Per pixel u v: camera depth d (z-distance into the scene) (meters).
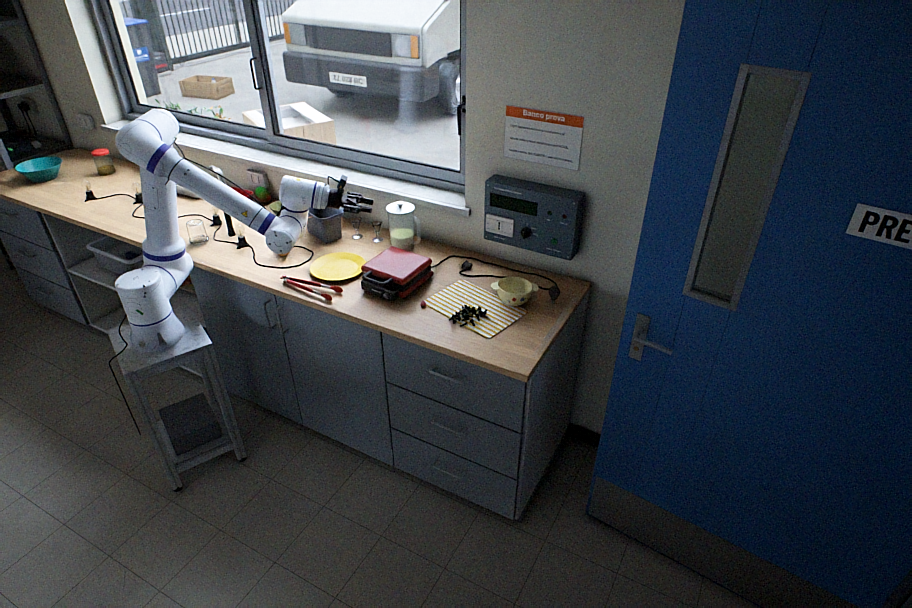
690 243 1.652
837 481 1.728
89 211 2.894
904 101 1.225
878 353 1.492
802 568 1.953
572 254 2.256
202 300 2.655
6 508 2.490
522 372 1.906
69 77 3.356
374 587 2.217
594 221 2.228
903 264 1.367
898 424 1.546
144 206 2.195
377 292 2.248
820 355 1.583
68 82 3.385
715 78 1.416
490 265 2.471
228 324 2.651
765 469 1.856
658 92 1.886
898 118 1.244
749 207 1.930
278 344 2.534
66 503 2.515
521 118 2.154
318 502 2.534
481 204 2.435
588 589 2.216
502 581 2.241
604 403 2.661
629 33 1.838
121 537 2.382
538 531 2.424
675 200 1.619
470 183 2.408
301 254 2.541
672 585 2.230
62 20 3.129
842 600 1.917
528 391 1.978
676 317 1.789
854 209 1.373
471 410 2.139
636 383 1.999
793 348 1.618
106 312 3.511
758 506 1.940
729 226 1.993
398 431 2.430
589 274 2.356
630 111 1.958
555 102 2.066
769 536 1.971
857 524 1.756
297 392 2.659
